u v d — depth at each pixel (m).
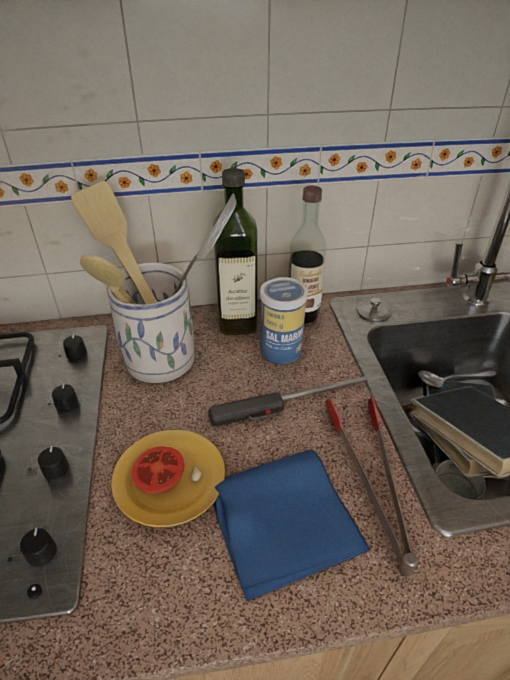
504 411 0.774
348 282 0.974
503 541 0.577
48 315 0.912
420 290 0.980
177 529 0.592
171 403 0.752
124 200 0.792
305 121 0.755
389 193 0.859
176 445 0.677
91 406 0.740
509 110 0.792
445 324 0.921
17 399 0.751
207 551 0.571
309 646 0.493
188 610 0.520
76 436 0.695
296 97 0.730
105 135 0.722
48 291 0.879
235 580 0.545
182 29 0.649
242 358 0.831
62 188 0.763
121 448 0.686
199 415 0.733
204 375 0.800
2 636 0.497
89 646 0.491
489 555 0.564
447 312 0.926
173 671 0.478
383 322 0.902
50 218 0.791
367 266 0.956
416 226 0.913
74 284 0.878
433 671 0.840
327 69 0.710
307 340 0.867
